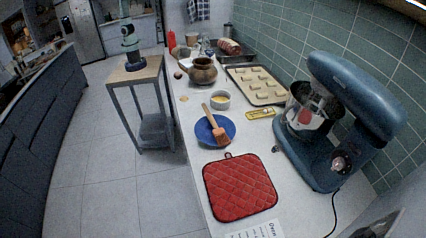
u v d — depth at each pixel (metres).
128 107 2.103
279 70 0.819
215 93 0.676
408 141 0.233
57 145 1.533
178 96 0.723
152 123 1.527
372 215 0.234
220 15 1.124
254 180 0.428
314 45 0.538
